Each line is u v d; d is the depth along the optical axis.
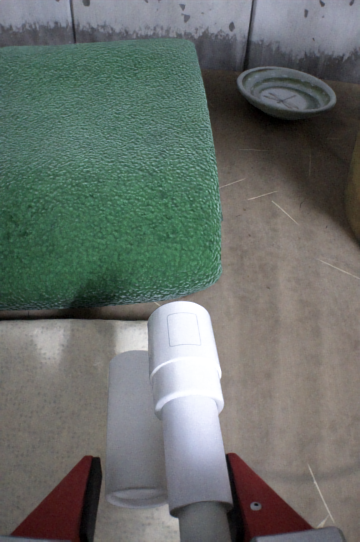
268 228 0.265
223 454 0.090
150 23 0.410
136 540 0.138
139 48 0.303
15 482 0.150
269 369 0.199
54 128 0.248
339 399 0.188
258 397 0.189
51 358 0.183
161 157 0.223
